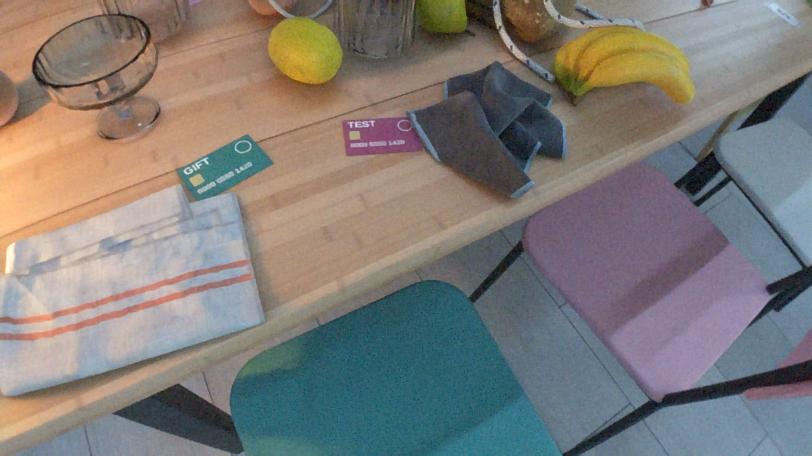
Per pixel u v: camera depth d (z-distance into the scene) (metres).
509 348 1.119
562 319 1.176
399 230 0.418
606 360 1.120
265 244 0.397
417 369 0.624
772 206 0.868
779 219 0.849
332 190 0.438
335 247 0.402
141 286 0.355
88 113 0.469
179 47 0.545
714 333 0.692
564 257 0.751
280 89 0.513
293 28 0.468
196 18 0.583
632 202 0.834
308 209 0.423
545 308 1.190
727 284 0.748
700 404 1.068
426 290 0.694
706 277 0.753
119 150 0.443
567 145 0.503
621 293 0.721
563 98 0.550
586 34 0.525
